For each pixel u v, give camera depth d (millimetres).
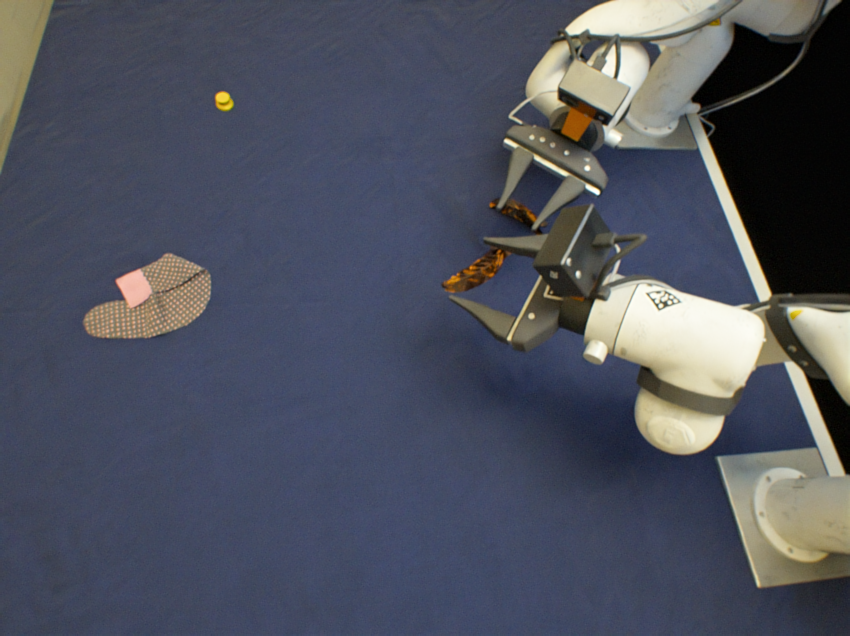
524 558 621
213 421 641
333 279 745
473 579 604
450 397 693
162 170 785
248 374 671
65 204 740
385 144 863
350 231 783
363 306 733
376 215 801
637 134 937
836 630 632
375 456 648
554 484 662
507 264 794
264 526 599
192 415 641
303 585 579
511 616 593
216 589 567
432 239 795
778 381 768
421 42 979
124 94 837
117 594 554
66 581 553
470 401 694
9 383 629
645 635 602
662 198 891
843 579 659
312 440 647
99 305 683
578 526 644
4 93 868
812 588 649
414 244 787
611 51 568
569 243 371
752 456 704
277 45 927
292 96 881
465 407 690
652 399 432
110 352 661
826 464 725
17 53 908
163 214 754
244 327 697
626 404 721
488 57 985
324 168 826
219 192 782
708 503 677
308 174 817
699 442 424
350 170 831
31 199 737
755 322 377
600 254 391
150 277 706
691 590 630
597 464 680
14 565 553
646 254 836
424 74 944
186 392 652
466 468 657
